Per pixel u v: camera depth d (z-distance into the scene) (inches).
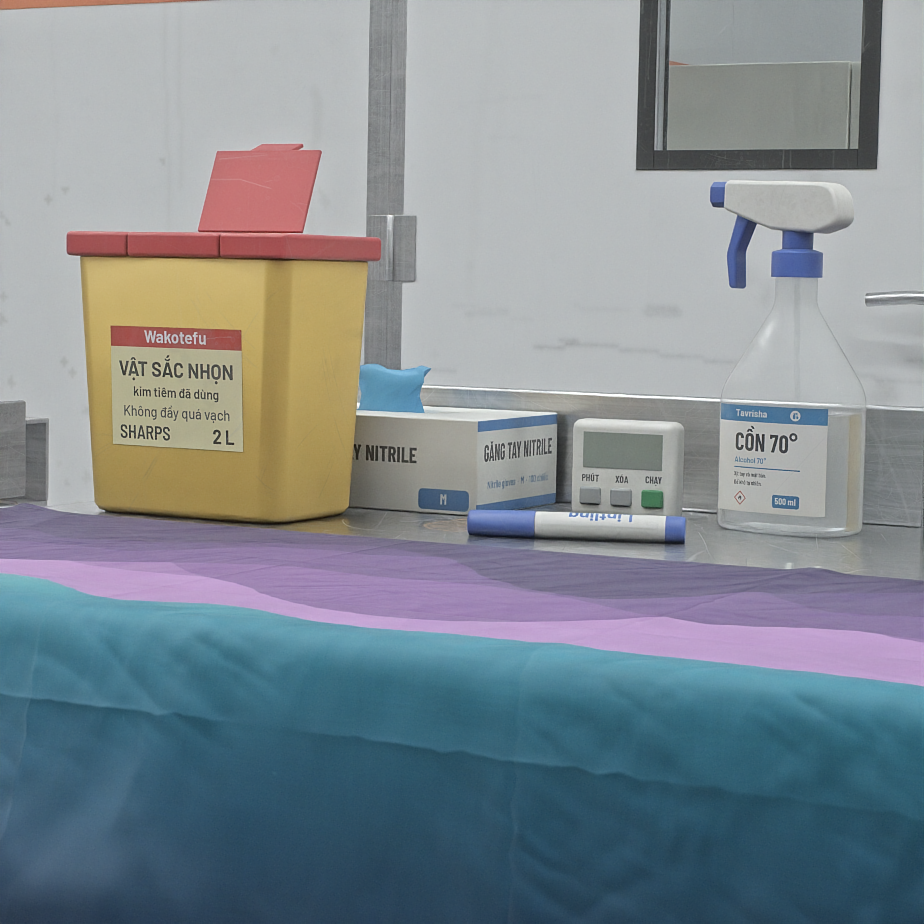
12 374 159.31
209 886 41.95
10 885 43.18
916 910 36.56
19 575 48.89
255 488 59.74
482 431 62.88
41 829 43.32
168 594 46.52
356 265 61.73
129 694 43.10
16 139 157.94
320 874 41.31
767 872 37.67
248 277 59.15
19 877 43.14
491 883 39.85
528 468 65.36
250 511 59.89
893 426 62.50
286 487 59.88
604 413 66.46
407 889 40.64
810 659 40.09
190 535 56.83
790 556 55.29
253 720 41.94
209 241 59.48
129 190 153.83
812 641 42.09
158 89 152.26
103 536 56.25
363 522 60.94
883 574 52.22
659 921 38.59
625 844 38.79
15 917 43.04
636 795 38.64
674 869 38.41
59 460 157.87
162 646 42.96
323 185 146.83
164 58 151.89
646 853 38.63
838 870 37.11
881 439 62.68
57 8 155.68
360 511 63.73
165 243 60.12
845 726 36.93
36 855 43.15
